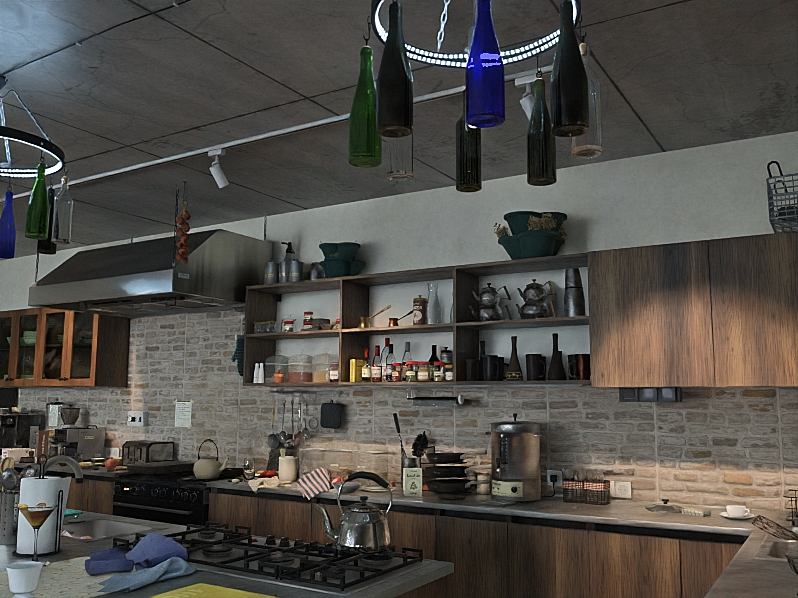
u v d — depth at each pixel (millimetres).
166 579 2070
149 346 6049
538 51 2057
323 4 2553
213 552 2335
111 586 1972
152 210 5390
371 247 5005
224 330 5618
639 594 3273
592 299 3805
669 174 4018
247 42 2830
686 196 3957
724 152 3880
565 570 3460
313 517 4256
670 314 3591
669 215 3992
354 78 3148
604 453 4017
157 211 5418
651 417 3906
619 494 3931
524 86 3216
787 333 3311
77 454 5721
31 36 2777
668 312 3597
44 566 2209
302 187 4785
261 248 5343
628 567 3312
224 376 5566
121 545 2467
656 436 3886
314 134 3822
